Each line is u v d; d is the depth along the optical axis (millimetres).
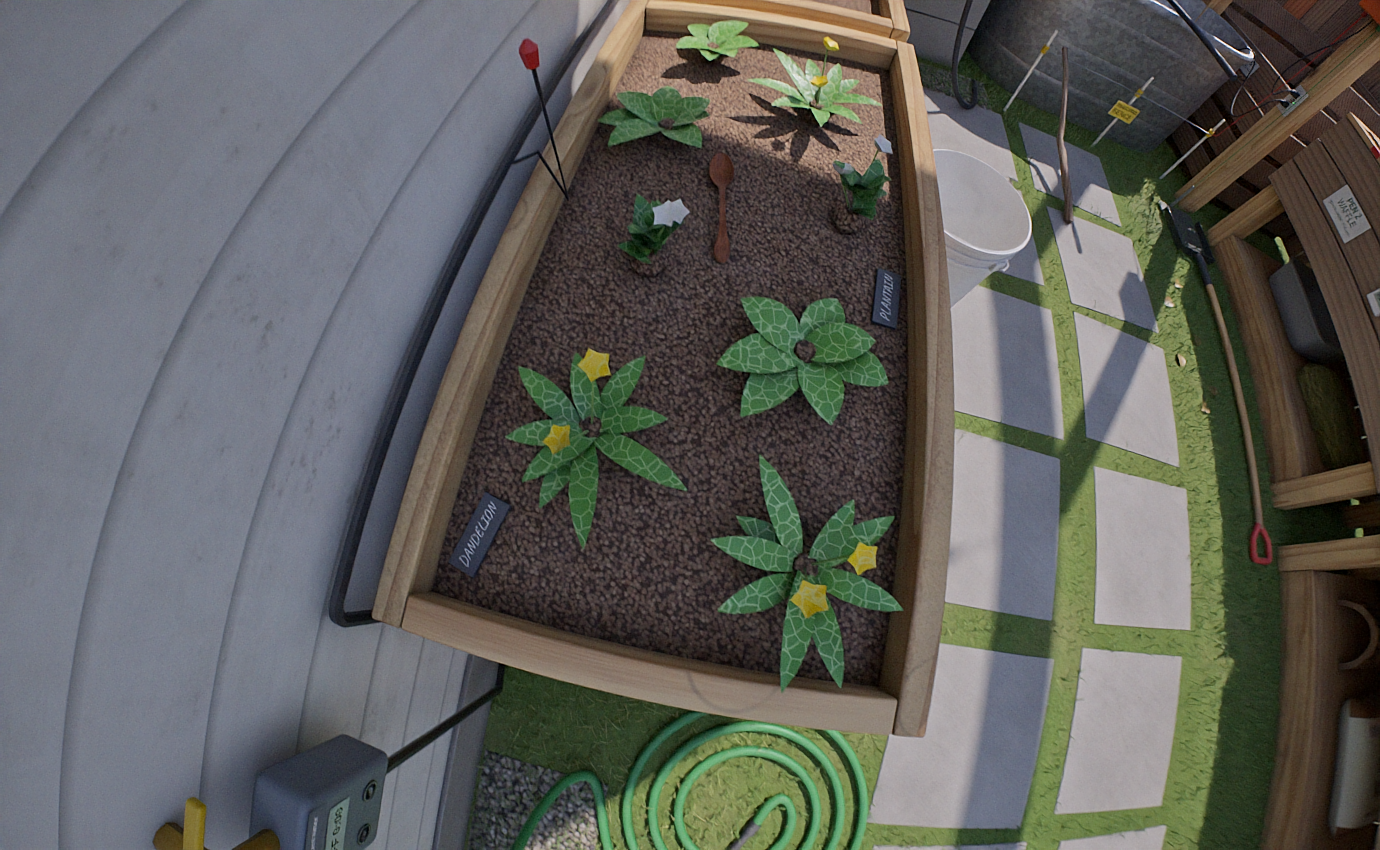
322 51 236
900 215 594
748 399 473
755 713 372
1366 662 590
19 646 112
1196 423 1030
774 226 582
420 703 575
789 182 608
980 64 1486
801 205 595
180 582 218
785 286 554
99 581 162
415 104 352
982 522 953
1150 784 736
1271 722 741
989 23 1348
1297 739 653
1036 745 796
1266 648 808
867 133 648
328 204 295
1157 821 703
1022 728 810
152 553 197
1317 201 784
